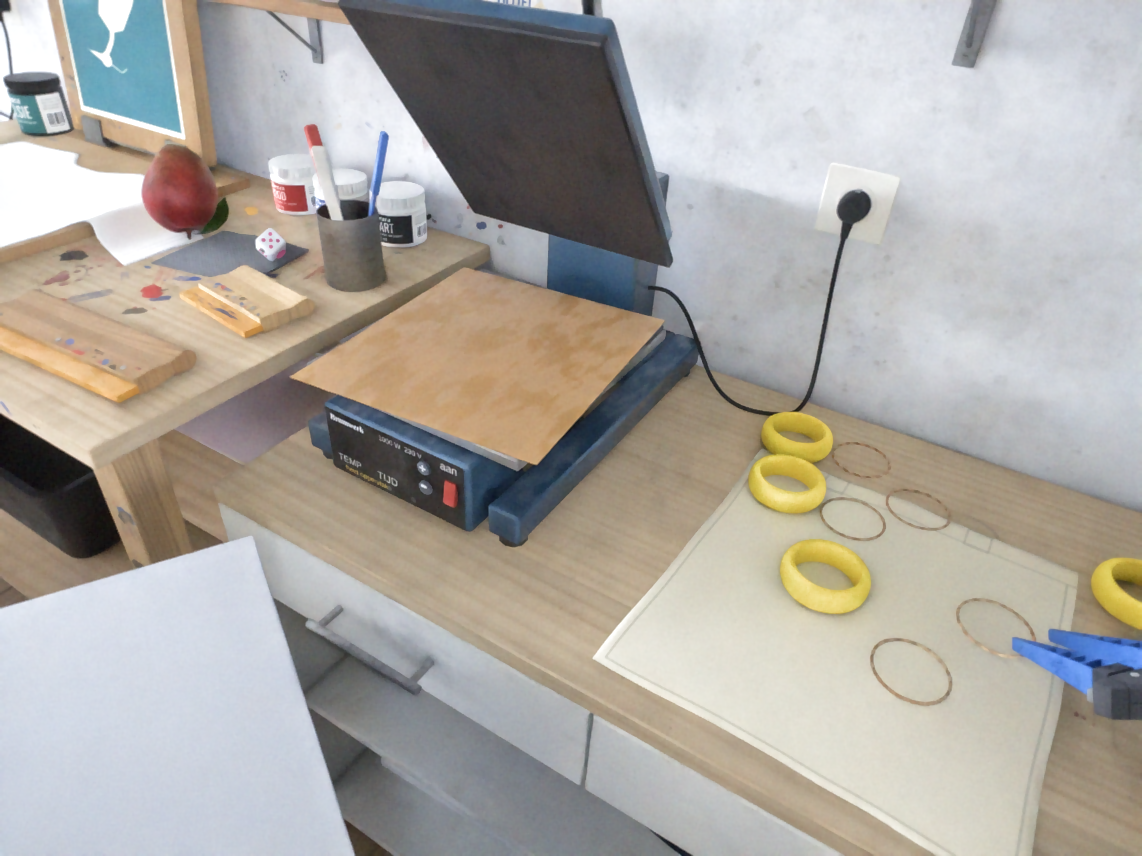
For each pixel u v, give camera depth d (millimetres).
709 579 777
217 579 646
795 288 1018
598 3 669
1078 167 793
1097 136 772
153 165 1155
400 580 757
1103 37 733
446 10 670
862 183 910
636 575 778
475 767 1045
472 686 764
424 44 711
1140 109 745
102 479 875
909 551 826
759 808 614
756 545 822
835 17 843
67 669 568
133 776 505
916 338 966
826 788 600
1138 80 735
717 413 1027
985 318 911
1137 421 878
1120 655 649
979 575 801
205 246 1189
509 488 802
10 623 599
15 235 1143
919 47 815
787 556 773
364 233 1049
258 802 495
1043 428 937
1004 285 883
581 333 923
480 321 935
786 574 759
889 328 978
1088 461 928
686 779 645
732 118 955
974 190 853
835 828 577
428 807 1261
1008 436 964
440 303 969
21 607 612
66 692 553
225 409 1299
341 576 799
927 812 589
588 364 864
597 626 722
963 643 726
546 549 802
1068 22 742
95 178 1356
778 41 885
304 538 802
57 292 1045
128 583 638
